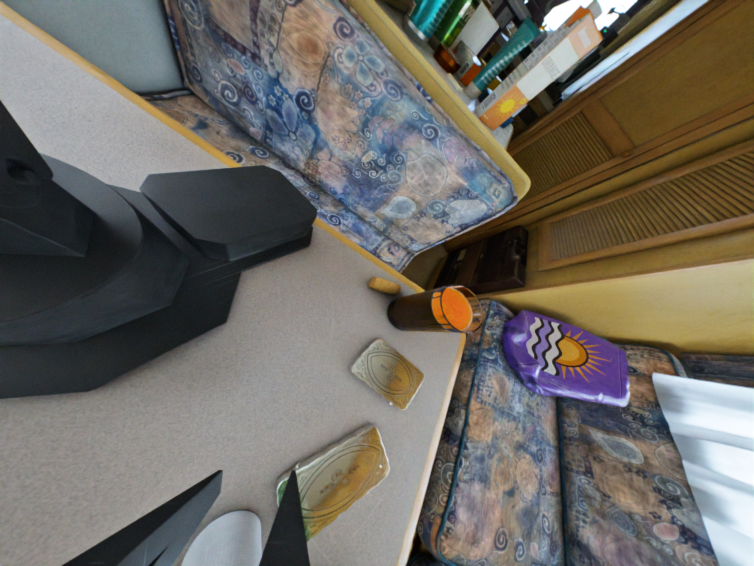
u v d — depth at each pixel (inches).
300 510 2.19
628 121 33.36
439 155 16.42
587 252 28.94
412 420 9.17
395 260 26.93
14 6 11.50
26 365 4.50
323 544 6.22
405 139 16.18
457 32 17.30
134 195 6.56
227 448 5.89
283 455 6.47
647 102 31.73
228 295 6.91
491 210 18.98
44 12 12.26
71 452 4.61
